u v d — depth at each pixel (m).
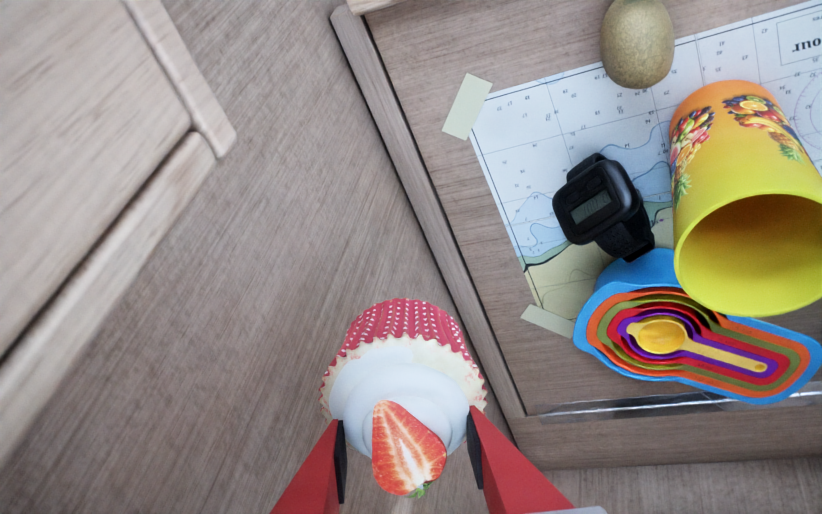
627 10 0.374
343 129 0.444
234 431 0.297
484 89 0.456
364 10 0.417
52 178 0.108
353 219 0.436
